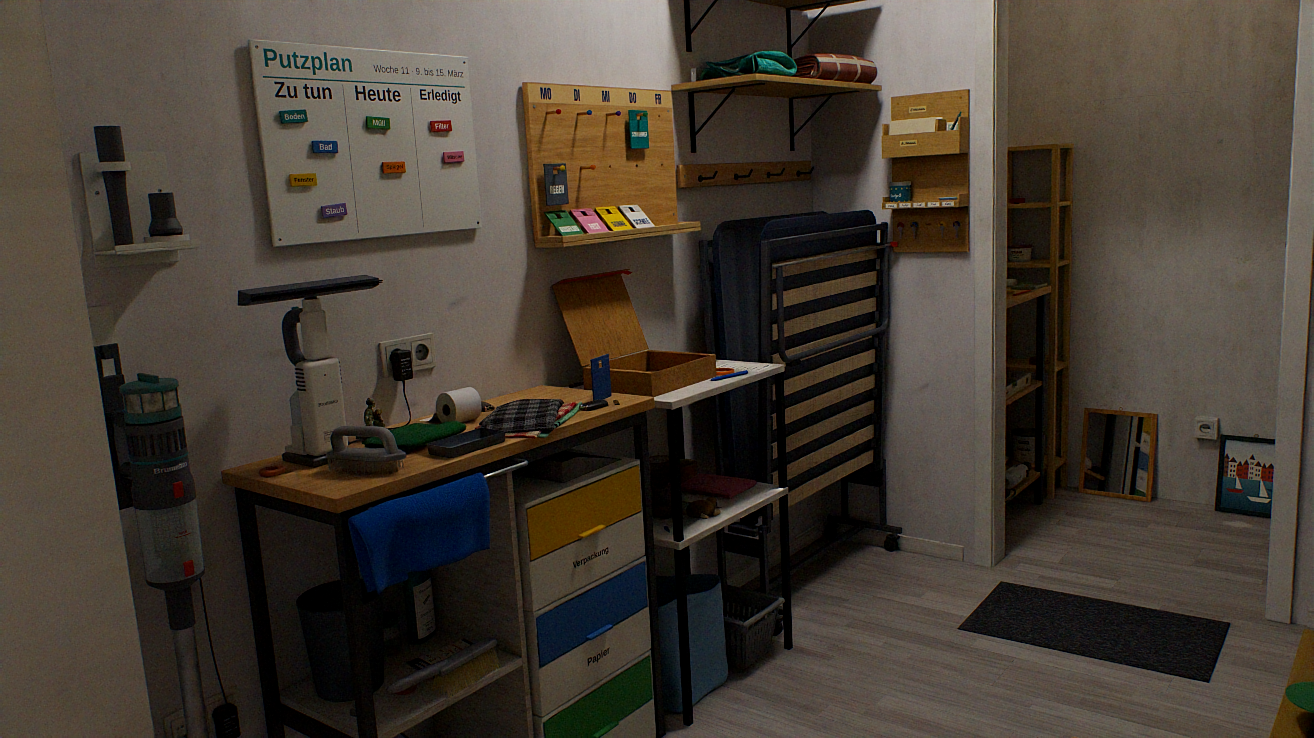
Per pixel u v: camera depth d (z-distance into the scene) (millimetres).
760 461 3089
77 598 1309
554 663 2247
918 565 3606
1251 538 3682
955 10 3301
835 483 3892
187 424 1927
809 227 3159
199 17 1893
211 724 1997
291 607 2131
